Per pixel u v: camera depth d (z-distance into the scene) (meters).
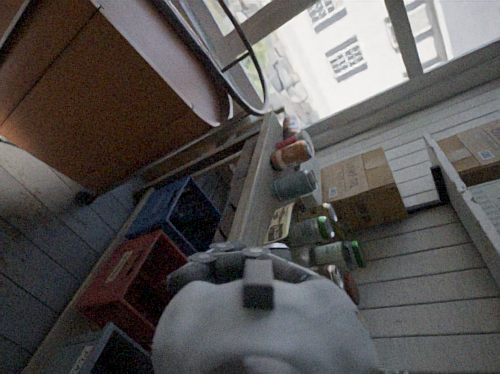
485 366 0.602
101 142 0.956
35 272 1.052
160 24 0.915
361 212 0.981
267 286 0.128
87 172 1.094
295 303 0.135
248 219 0.660
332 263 0.848
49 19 0.657
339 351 0.123
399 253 0.908
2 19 0.714
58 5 0.631
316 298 0.145
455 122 1.192
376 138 1.437
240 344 0.115
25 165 1.144
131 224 1.271
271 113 1.089
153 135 0.910
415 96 1.382
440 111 1.301
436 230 0.892
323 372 0.113
